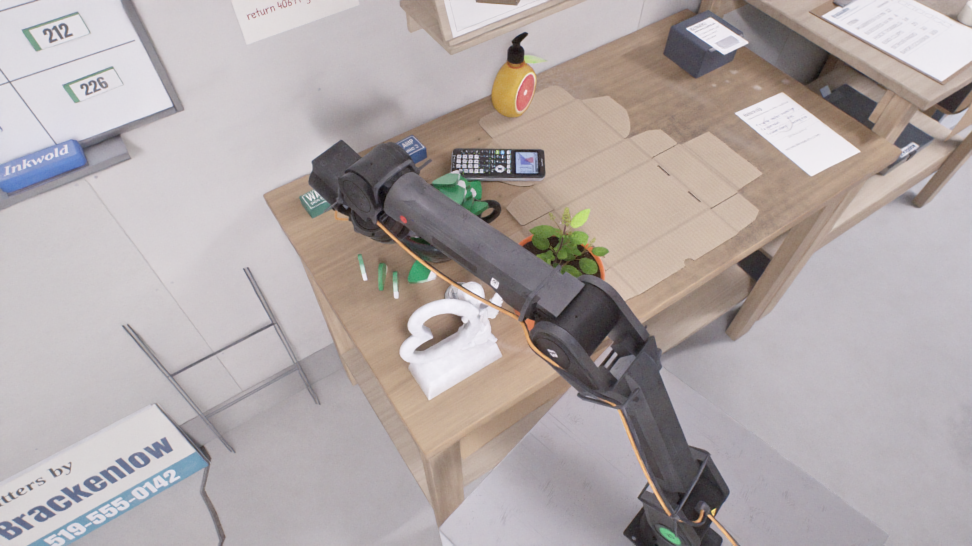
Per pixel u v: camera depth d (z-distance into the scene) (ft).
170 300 4.178
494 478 2.841
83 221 3.409
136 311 4.076
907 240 6.960
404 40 3.785
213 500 5.348
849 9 4.518
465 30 3.333
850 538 2.687
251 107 3.509
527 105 4.326
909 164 6.448
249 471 5.491
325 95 3.737
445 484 3.975
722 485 2.335
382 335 3.354
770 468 2.863
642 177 4.009
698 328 5.562
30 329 3.704
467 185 3.417
